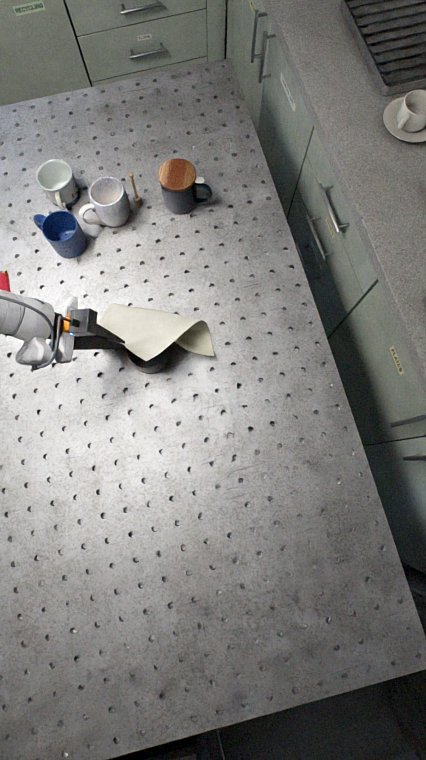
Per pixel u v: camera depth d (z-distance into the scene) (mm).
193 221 990
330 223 1188
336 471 843
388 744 1455
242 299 938
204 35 1661
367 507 824
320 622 775
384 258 932
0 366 910
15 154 1048
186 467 850
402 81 1049
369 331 1128
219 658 764
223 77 1097
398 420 1096
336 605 782
